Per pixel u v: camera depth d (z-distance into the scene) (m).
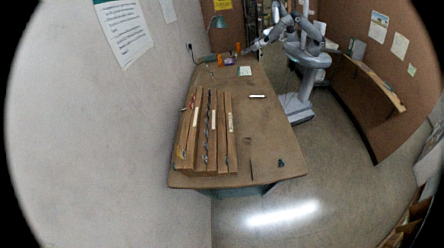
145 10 0.325
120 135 0.268
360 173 0.910
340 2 0.765
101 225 0.123
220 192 0.986
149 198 0.329
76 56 0.112
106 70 0.214
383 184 0.644
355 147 1.138
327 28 1.379
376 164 0.824
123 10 0.209
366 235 0.388
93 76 0.174
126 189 0.246
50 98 0.065
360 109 1.176
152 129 0.428
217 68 0.940
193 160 0.372
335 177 1.011
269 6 8.693
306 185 1.062
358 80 1.111
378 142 0.831
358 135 1.225
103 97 0.213
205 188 0.413
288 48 0.989
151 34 0.406
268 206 1.020
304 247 0.653
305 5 0.607
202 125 0.491
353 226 0.568
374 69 0.748
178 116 0.677
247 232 0.888
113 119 0.247
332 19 1.149
